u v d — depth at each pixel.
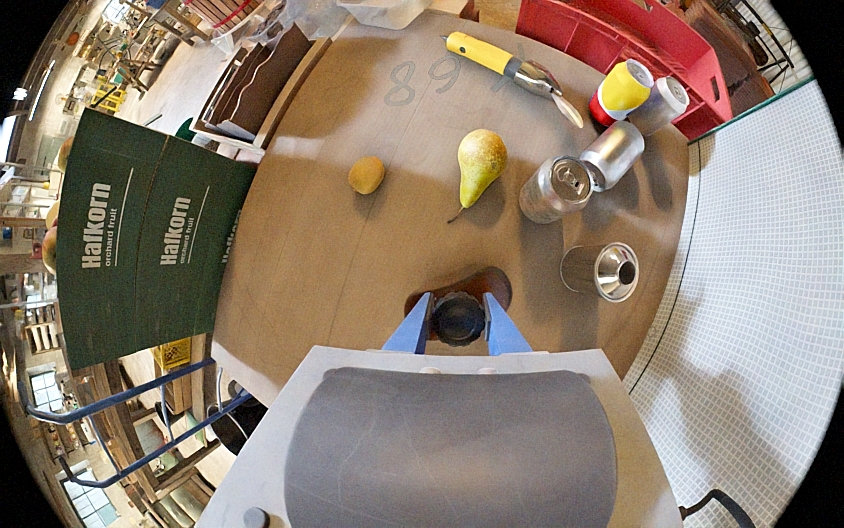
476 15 0.376
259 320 0.406
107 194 0.142
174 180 0.252
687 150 0.265
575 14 0.254
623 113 0.242
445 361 0.074
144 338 0.261
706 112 0.217
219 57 1.131
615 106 0.239
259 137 0.386
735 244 0.149
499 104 0.328
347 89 0.365
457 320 0.137
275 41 0.364
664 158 0.280
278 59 0.331
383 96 0.356
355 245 0.370
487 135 0.271
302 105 0.380
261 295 0.403
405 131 0.352
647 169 0.290
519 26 0.357
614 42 0.262
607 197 0.307
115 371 0.411
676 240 0.284
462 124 0.339
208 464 1.310
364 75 0.360
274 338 0.402
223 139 0.442
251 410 0.956
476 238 0.343
